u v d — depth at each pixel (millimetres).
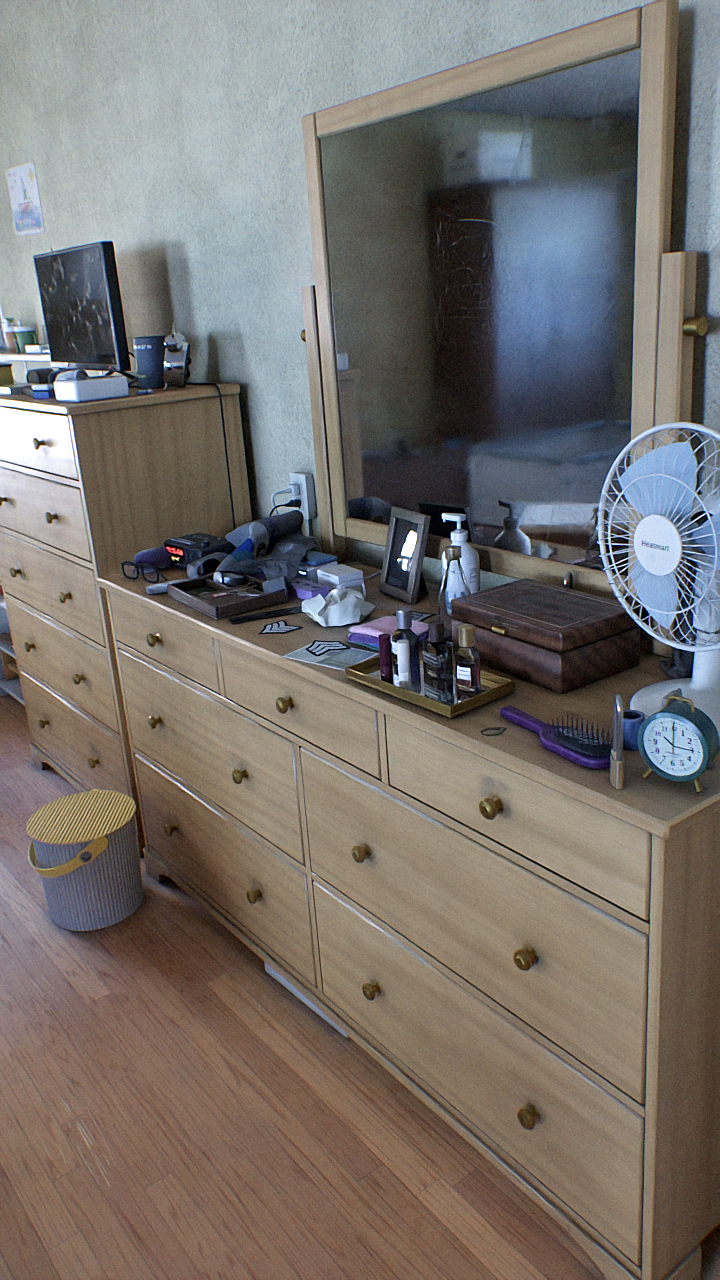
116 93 2810
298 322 2392
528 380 1760
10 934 2455
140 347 2616
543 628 1532
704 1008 1333
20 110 3347
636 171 1491
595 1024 1366
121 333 2668
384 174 1922
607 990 1328
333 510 2329
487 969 1537
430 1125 1808
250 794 2056
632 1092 1340
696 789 1213
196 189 2605
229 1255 1593
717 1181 1470
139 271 2968
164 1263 1588
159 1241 1625
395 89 1832
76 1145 1822
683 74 1474
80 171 3110
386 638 1593
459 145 1753
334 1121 1831
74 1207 1698
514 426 1814
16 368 3999
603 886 1284
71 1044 2072
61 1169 1774
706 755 1190
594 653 1556
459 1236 1596
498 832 1430
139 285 2990
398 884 1682
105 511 2472
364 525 2246
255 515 2785
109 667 2589
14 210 3601
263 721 1931
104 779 2847
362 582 2165
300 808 1899
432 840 1568
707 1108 1401
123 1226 1656
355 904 1821
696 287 1540
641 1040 1300
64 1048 2062
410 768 1567
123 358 2686
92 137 2990
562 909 1360
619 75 1475
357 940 1846
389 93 1847
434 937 1634
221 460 2634
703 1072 1371
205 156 2533
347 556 2474
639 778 1264
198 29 2419
